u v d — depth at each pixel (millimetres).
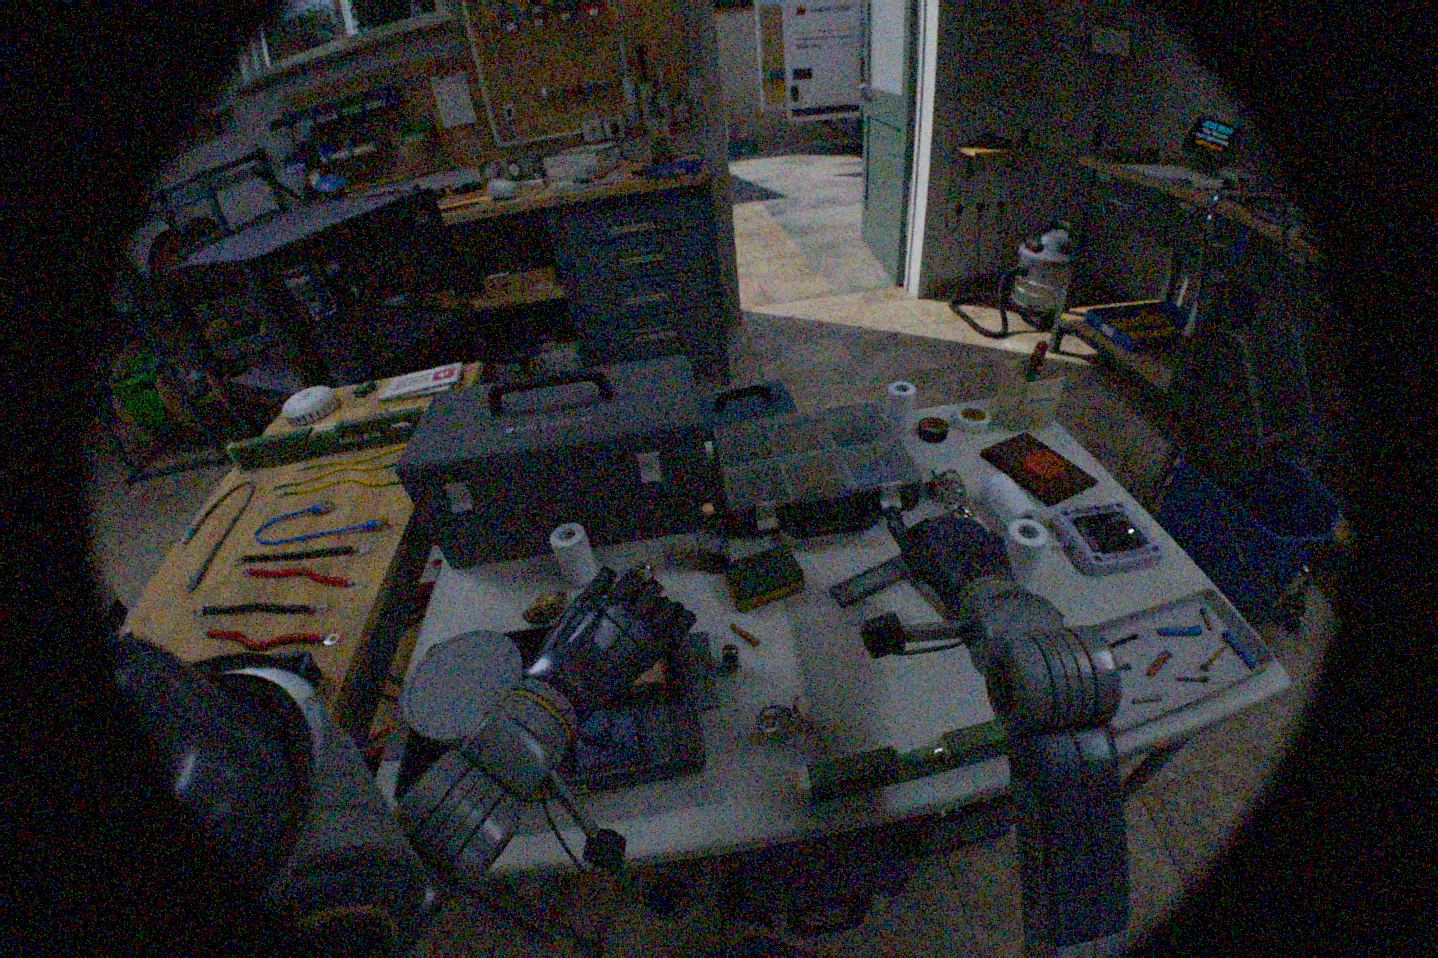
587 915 992
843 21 5202
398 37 1991
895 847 969
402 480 667
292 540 756
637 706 581
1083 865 285
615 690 443
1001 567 460
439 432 712
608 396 733
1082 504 748
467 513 710
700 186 1995
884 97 2998
